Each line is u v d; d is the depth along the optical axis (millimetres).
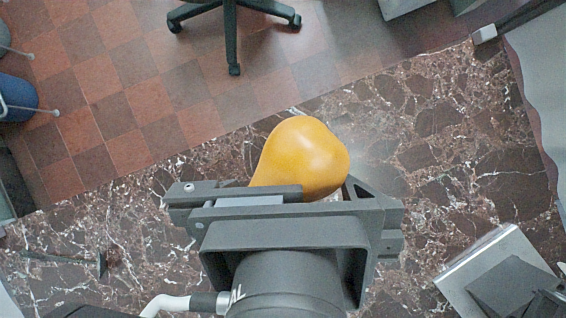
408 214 365
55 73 1308
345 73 1224
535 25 297
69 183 1358
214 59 1255
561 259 358
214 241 114
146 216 388
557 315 253
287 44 1228
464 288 358
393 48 1201
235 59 1141
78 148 1337
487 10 1163
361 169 363
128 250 395
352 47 1212
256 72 1248
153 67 1276
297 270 100
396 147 357
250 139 368
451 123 350
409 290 374
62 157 1347
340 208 118
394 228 157
